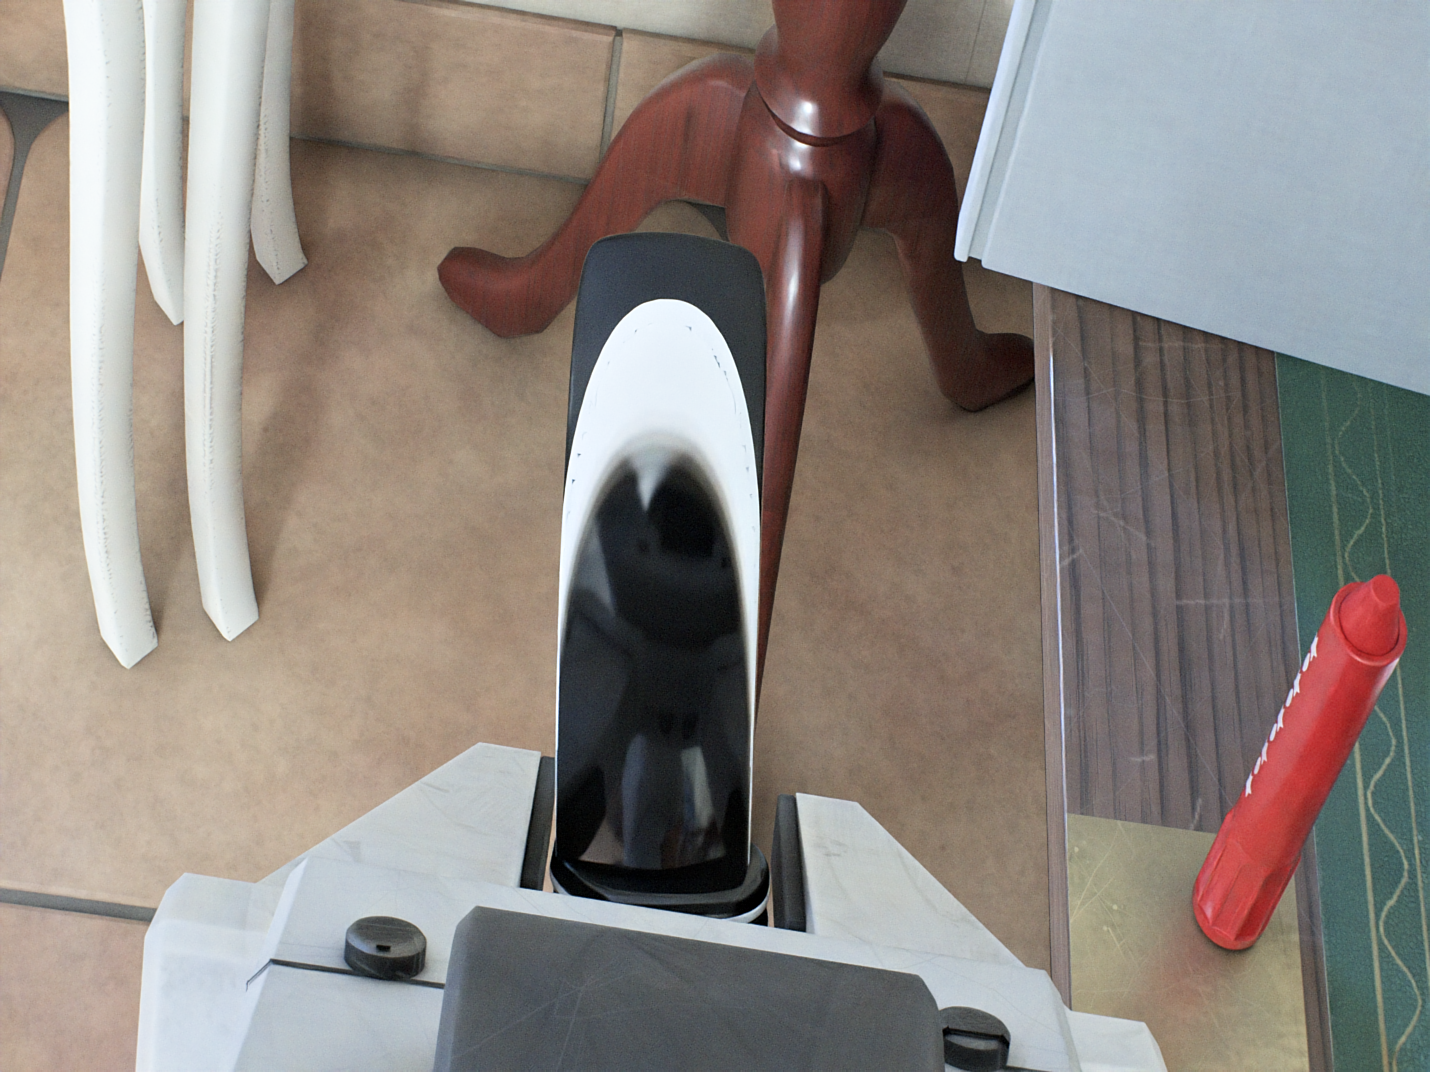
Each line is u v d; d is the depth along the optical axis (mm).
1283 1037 600
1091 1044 223
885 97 1366
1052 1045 197
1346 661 531
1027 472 1615
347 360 1577
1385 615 526
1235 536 665
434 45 1588
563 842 265
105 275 1236
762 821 1473
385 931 192
